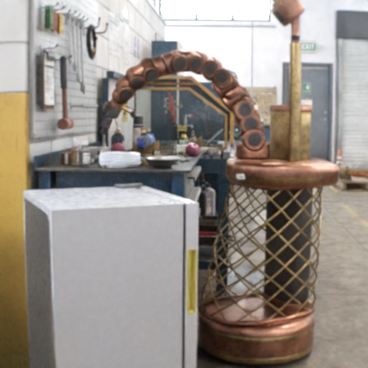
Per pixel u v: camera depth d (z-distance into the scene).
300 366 2.865
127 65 5.077
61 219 1.795
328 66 12.435
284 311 3.033
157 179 2.624
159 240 1.920
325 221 6.825
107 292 1.872
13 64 2.513
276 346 2.828
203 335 3.002
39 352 2.085
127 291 1.897
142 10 5.851
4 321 2.635
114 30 4.451
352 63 12.258
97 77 3.935
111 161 2.592
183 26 12.449
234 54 12.441
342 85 12.311
